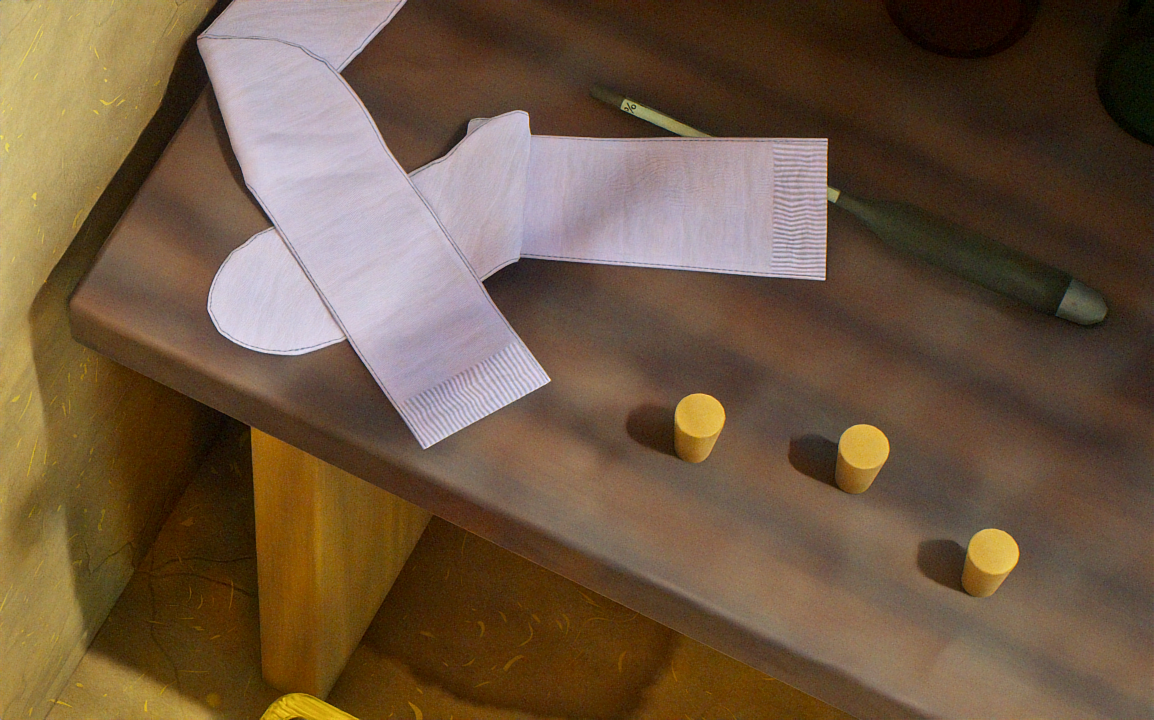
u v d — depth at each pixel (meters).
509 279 1.489
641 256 1.486
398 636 1.908
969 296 1.464
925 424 1.438
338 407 1.468
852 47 1.527
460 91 1.535
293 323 1.486
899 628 1.396
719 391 1.454
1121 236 1.470
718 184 1.494
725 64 1.529
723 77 1.526
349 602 1.819
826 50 1.528
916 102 1.511
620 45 1.539
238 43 1.546
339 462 1.487
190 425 1.905
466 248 1.491
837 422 1.442
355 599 1.832
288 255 1.502
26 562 1.728
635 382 1.460
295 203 1.511
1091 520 1.410
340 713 1.719
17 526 1.684
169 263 1.508
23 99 1.404
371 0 1.560
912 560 1.410
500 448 1.452
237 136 1.522
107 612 1.927
